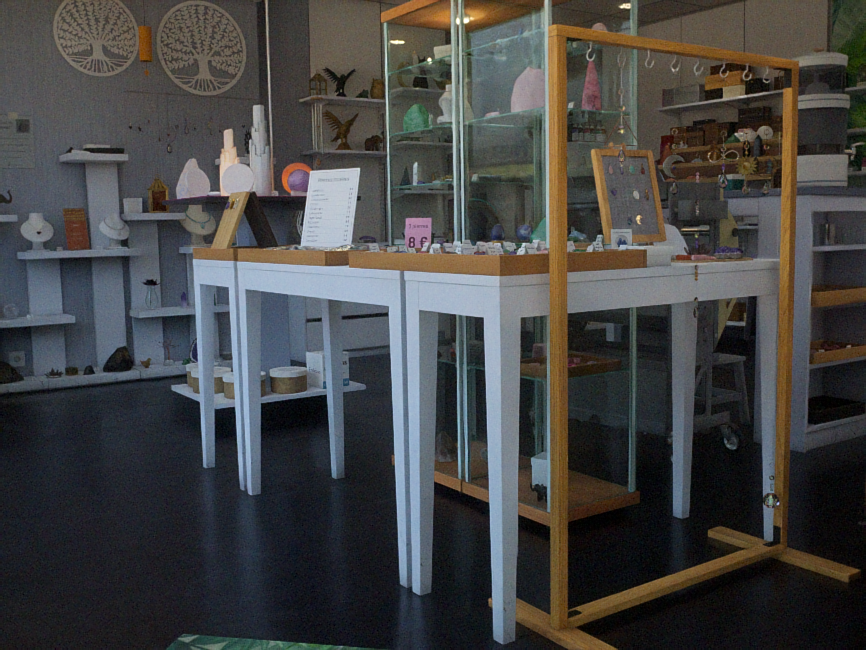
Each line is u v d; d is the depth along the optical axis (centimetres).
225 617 207.3
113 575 233.7
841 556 236.8
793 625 197.0
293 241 632.0
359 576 230.7
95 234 538.1
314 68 630.0
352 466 337.6
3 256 514.2
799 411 343.7
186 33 561.5
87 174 532.7
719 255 235.2
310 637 196.5
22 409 458.0
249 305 294.3
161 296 567.7
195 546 254.6
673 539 252.9
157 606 213.9
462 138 279.9
